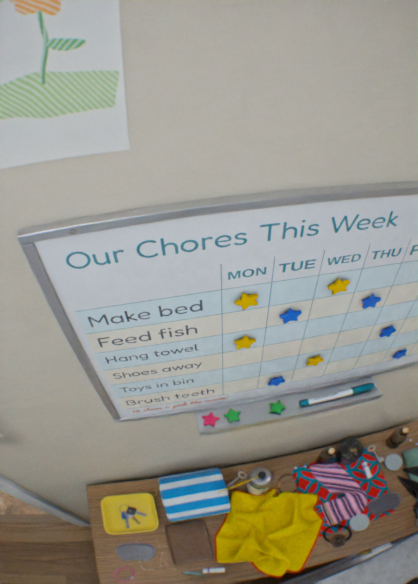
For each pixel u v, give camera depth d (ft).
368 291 1.718
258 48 0.898
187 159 1.136
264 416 2.284
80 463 2.905
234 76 0.955
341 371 2.277
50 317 1.555
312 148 1.165
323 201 1.275
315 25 0.855
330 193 1.256
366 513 2.917
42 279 1.332
